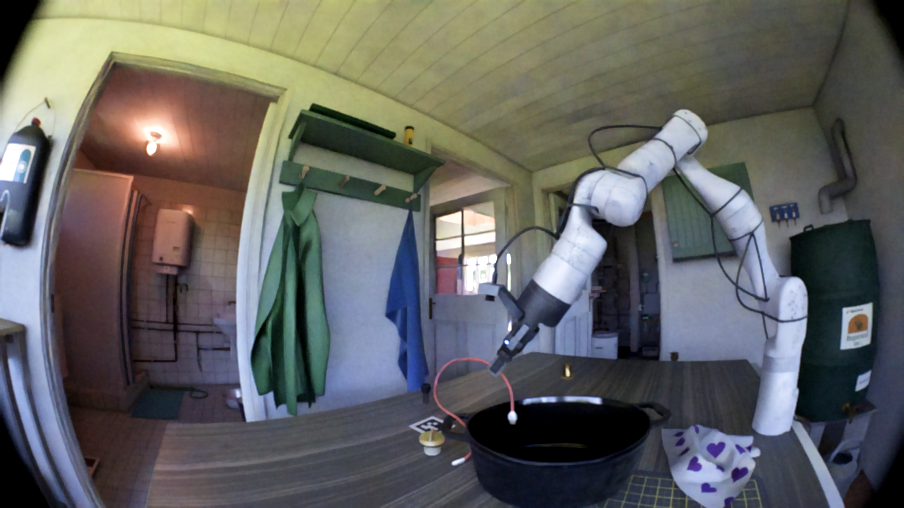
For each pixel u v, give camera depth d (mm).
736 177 1054
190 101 1001
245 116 1301
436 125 1607
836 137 478
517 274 2094
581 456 403
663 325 1492
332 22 811
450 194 3007
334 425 545
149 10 356
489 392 822
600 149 1895
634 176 333
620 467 263
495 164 2010
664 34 762
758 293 357
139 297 1539
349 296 1113
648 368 860
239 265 879
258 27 725
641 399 613
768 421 251
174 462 221
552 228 2328
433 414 659
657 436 411
